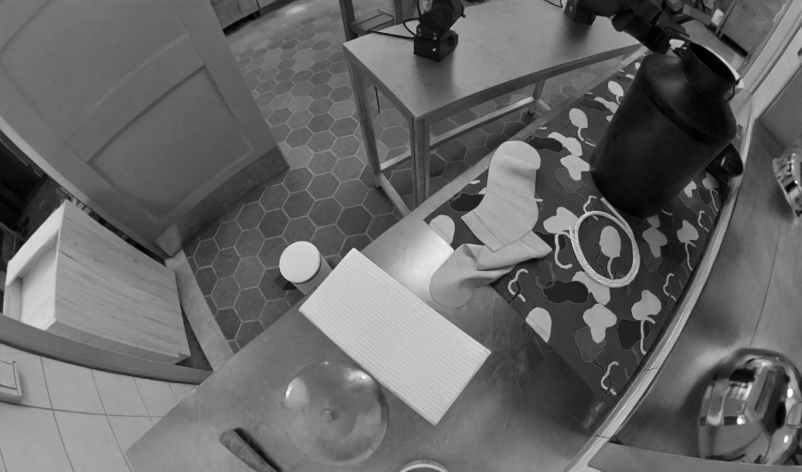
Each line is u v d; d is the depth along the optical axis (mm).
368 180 1693
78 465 249
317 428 420
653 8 433
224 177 1454
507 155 627
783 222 508
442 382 464
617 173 527
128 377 558
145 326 1050
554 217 575
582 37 951
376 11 2104
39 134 547
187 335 1354
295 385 451
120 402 474
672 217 577
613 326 491
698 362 398
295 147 1805
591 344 481
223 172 1431
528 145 641
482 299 517
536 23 974
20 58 320
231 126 1281
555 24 981
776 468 104
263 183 1687
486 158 629
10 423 152
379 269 537
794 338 389
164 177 1176
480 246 542
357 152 1773
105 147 844
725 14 2559
